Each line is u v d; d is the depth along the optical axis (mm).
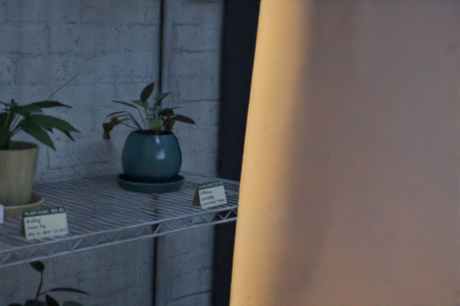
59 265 2289
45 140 1819
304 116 322
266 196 341
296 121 325
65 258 2299
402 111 304
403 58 301
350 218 315
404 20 299
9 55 2101
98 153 2329
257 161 347
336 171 316
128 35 2346
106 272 2404
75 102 2254
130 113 2171
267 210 340
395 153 306
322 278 324
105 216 1892
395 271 313
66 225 1728
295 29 324
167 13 2396
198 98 2559
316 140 320
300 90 323
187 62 2509
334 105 314
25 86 2143
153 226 2503
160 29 2421
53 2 2167
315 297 326
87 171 2311
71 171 2275
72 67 2233
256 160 348
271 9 339
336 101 313
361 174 312
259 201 345
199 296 2675
